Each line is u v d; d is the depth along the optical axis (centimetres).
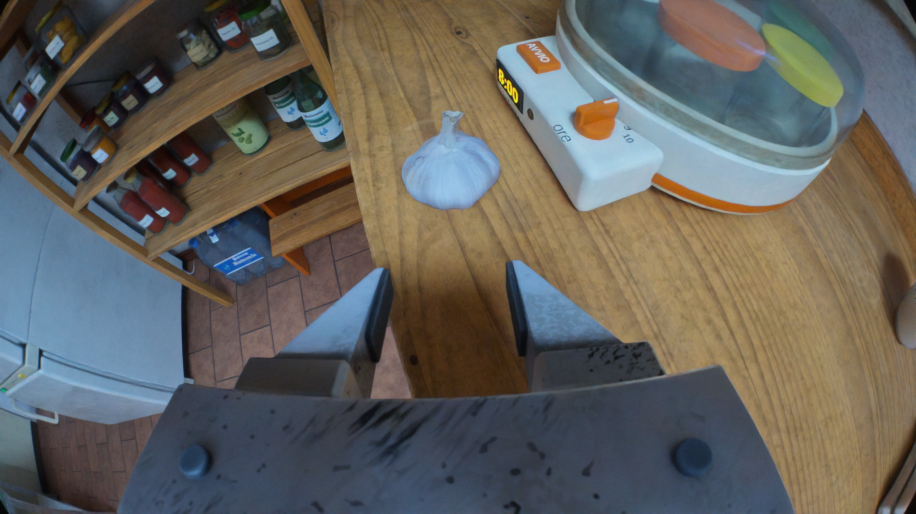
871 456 10.7
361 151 27.3
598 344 7.6
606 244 21.6
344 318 9.2
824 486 11.7
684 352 18.1
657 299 19.7
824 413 14.1
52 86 31.7
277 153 89.1
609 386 5.2
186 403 5.1
